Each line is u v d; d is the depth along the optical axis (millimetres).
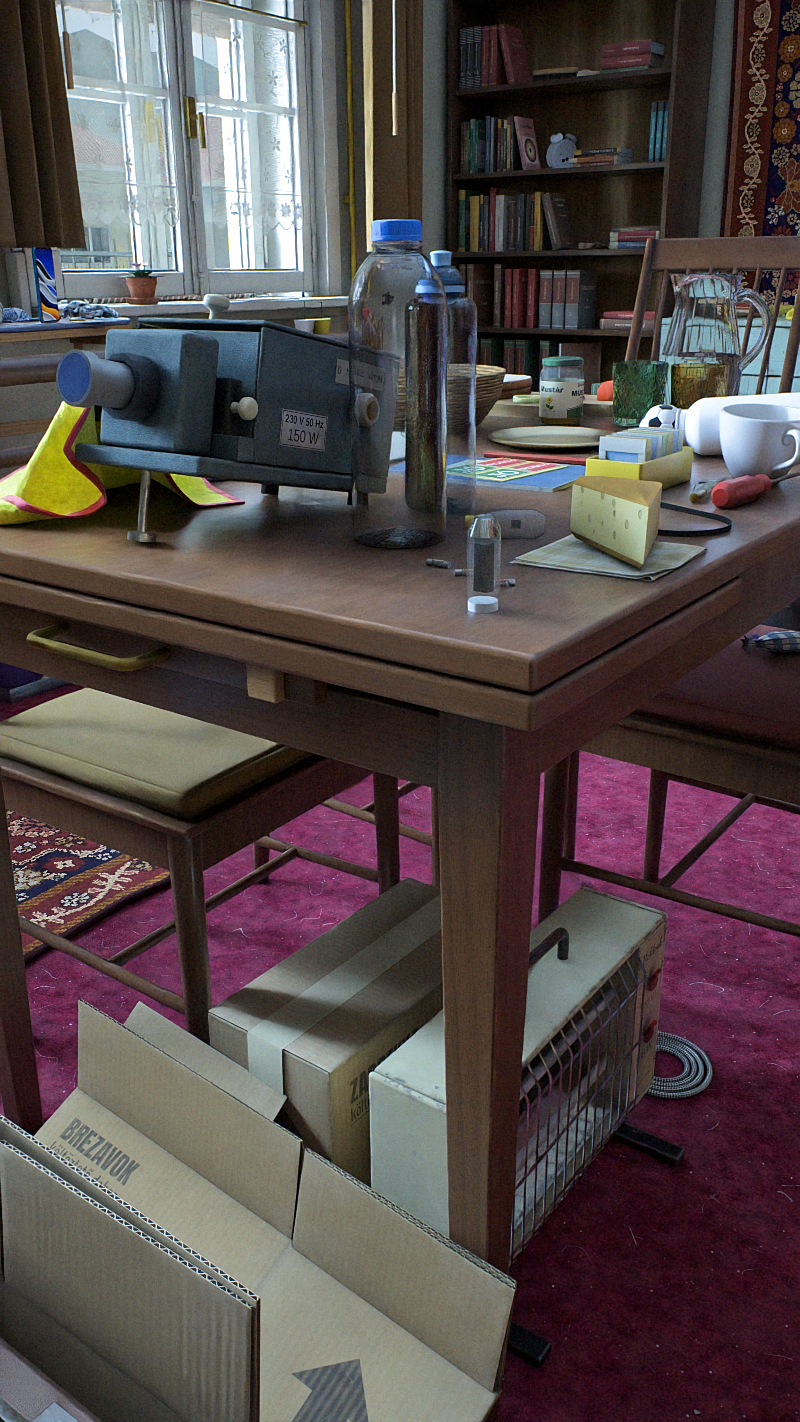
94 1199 712
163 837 1212
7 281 3043
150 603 855
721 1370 1083
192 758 1250
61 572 906
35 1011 1618
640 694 977
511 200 4379
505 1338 939
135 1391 715
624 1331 1124
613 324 4298
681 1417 1039
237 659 819
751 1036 1552
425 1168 1036
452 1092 900
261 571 865
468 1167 917
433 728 814
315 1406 975
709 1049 1527
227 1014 1211
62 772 1270
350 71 3875
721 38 4027
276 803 1304
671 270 3115
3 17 2644
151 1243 673
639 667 963
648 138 4253
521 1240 1156
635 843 2074
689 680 1464
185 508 1096
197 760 1245
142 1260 681
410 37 3743
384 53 3728
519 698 685
